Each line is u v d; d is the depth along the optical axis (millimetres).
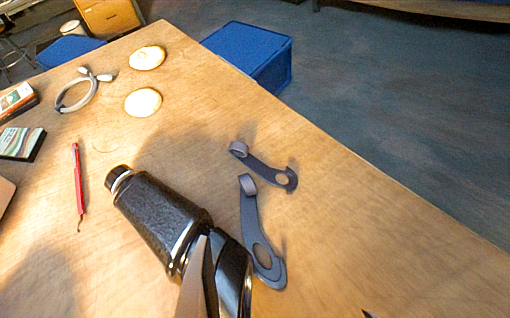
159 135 311
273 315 140
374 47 1019
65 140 361
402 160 634
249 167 220
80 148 335
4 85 2207
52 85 537
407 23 1066
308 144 216
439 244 147
